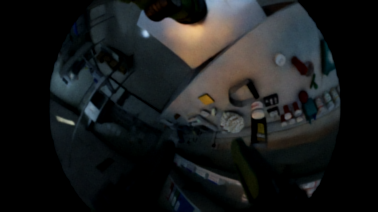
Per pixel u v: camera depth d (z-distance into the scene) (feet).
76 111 4.127
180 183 2.242
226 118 1.600
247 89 1.133
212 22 0.839
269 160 1.109
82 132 3.538
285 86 0.736
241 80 1.052
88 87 6.411
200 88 1.489
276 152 1.066
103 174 2.333
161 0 0.249
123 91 9.607
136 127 10.376
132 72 5.912
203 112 2.189
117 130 9.131
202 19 0.833
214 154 2.627
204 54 1.390
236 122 1.450
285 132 1.083
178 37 1.200
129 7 1.317
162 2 0.267
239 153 0.204
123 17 1.777
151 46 3.733
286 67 0.545
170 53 3.978
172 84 6.273
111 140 8.023
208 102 1.705
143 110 10.834
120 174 4.093
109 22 1.667
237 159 0.228
